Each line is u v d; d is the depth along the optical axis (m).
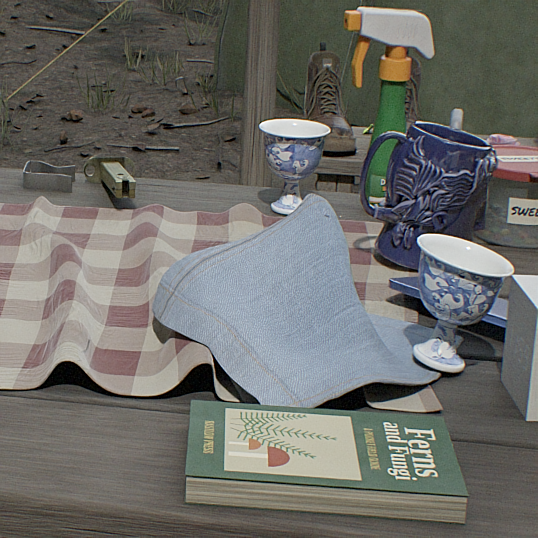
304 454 0.899
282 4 5.578
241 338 1.028
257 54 3.414
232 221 1.420
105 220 1.431
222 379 1.052
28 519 0.882
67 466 0.918
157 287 1.129
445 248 1.091
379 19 1.421
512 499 0.890
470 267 1.091
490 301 1.046
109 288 1.239
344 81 5.350
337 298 1.075
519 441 0.972
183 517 0.864
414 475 0.876
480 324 1.181
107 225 1.414
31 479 0.900
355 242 1.382
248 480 0.866
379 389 1.045
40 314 1.171
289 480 0.865
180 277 1.098
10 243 1.352
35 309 1.185
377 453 0.903
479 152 1.267
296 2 5.547
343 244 1.130
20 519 0.883
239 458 0.892
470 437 0.977
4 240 1.360
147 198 1.514
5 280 1.252
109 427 0.975
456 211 1.284
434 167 1.268
